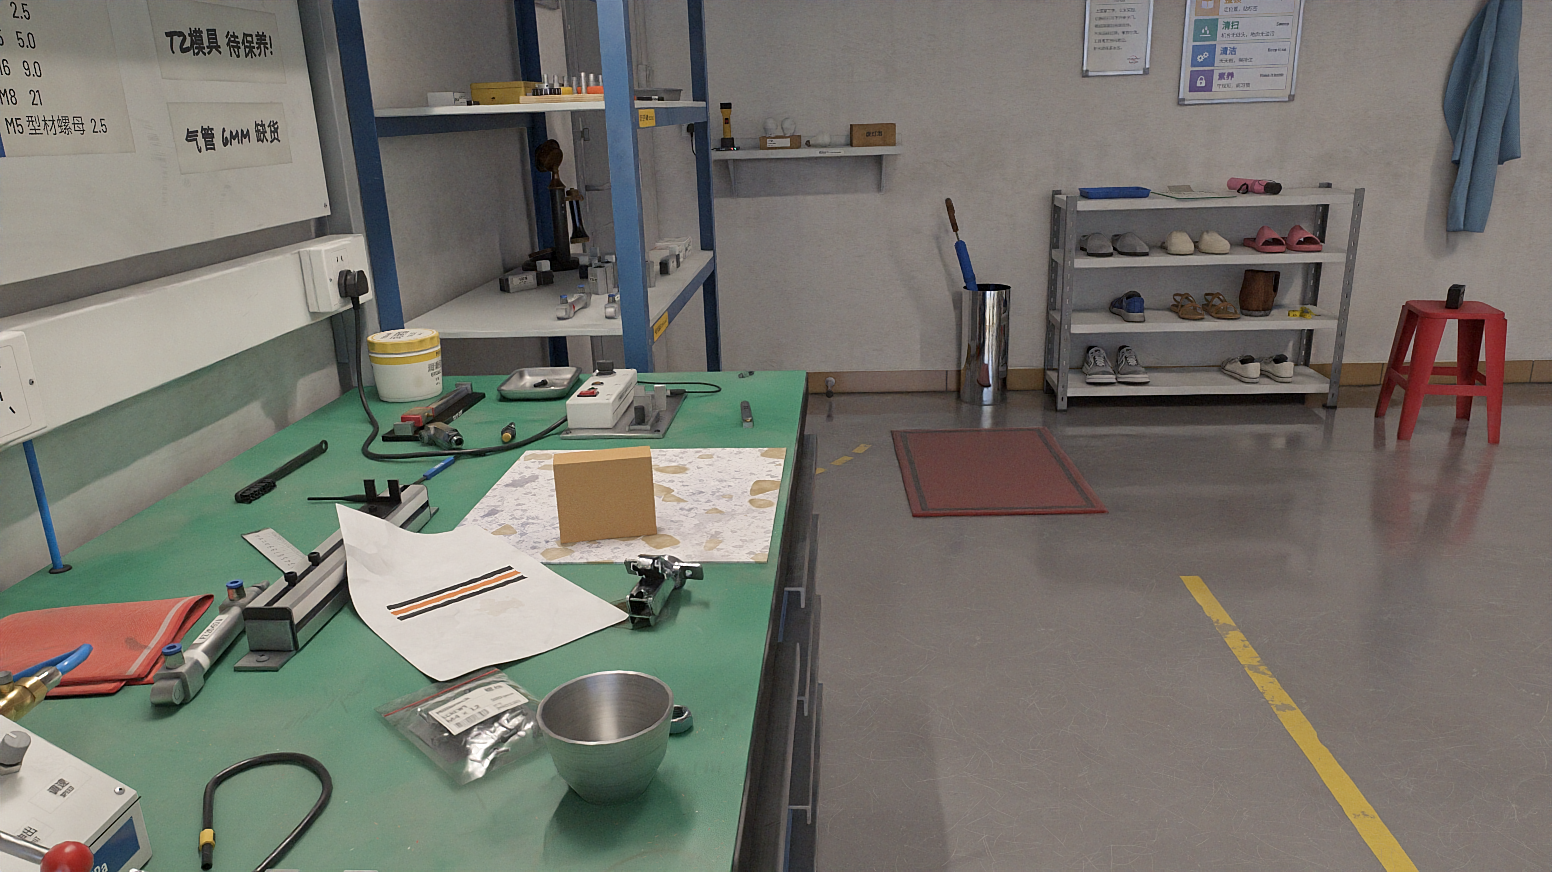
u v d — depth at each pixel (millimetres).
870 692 2303
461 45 2222
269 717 753
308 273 1414
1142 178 4343
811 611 1337
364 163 1696
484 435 1402
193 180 1250
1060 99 4269
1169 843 1809
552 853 605
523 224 2632
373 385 1672
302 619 867
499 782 671
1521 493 3295
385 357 1551
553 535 1055
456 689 755
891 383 4661
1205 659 2392
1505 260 4356
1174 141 4292
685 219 4505
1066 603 2678
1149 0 4130
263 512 1151
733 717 734
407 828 631
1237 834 1825
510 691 741
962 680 2339
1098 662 2394
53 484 1070
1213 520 3166
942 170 4381
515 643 844
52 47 1030
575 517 1028
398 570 970
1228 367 4385
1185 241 4127
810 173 4416
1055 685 2306
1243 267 4428
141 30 1161
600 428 1393
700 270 2441
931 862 1783
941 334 4590
